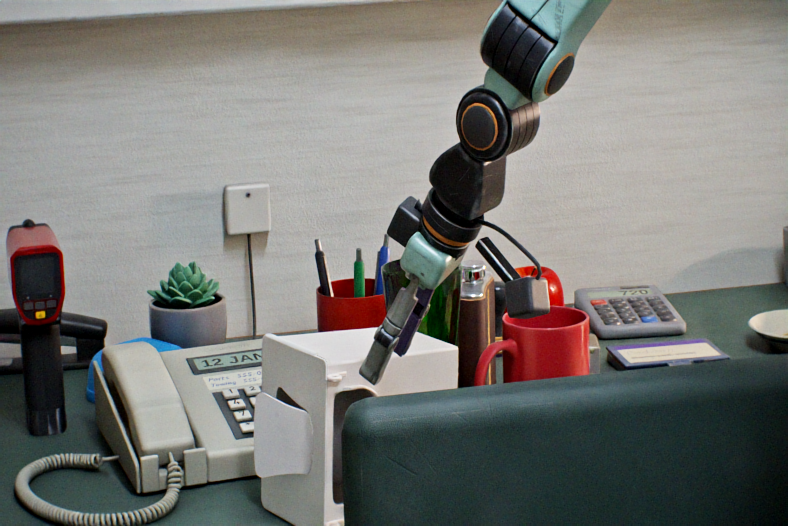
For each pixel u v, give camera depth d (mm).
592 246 2087
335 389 1379
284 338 1447
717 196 2114
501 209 2051
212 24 1931
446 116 2015
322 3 1902
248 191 1953
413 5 1982
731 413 1295
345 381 1384
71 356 1899
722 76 2089
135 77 1921
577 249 2083
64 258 1937
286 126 1971
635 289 2045
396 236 1305
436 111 2011
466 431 1250
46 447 1640
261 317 2003
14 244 1665
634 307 1975
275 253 1994
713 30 2075
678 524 1301
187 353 1694
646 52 2060
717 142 2102
